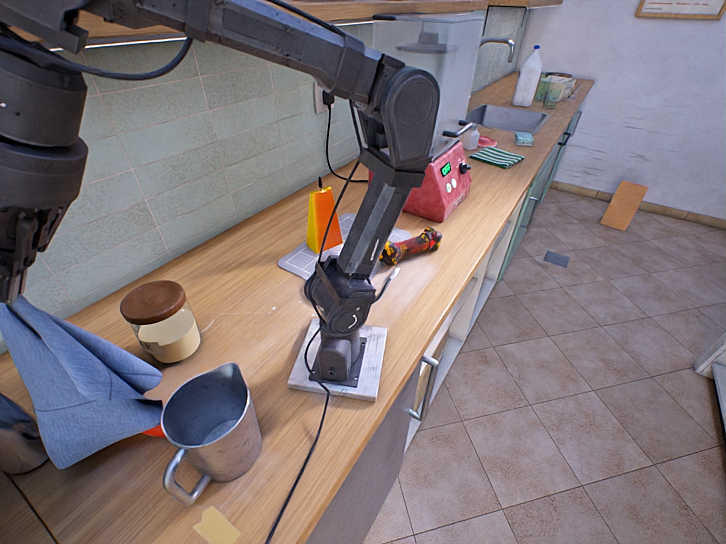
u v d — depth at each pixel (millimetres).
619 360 1711
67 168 264
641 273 2254
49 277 616
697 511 1213
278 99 906
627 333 1850
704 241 2567
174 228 786
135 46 601
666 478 1295
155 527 409
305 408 529
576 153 2971
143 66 622
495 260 1928
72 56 537
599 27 2478
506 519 1184
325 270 505
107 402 409
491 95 2184
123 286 734
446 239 899
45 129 242
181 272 774
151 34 438
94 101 580
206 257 819
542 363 1688
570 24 2553
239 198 913
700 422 1469
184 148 740
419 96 329
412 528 1159
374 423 516
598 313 1962
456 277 780
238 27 255
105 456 470
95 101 581
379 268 795
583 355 1731
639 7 2308
